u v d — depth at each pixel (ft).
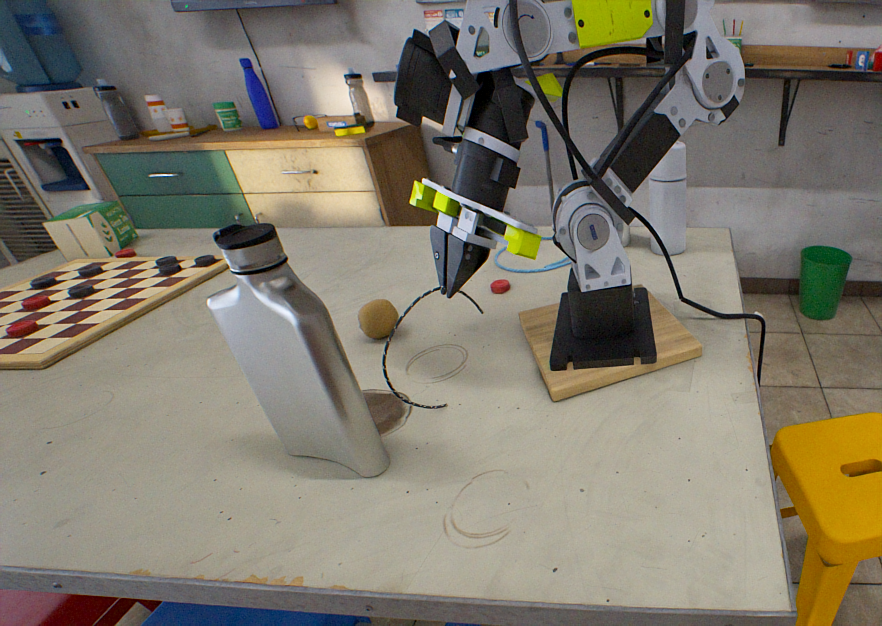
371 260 2.785
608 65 5.978
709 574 1.154
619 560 1.183
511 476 1.406
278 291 1.144
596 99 6.706
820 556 2.500
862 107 6.638
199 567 1.138
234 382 1.779
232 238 1.094
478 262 1.570
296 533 1.227
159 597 1.143
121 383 1.770
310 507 1.298
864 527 2.451
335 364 1.201
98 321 2.113
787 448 2.926
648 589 1.121
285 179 6.007
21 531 1.210
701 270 2.644
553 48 1.382
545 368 1.769
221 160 5.891
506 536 1.236
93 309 2.215
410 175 6.739
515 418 1.620
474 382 1.787
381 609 1.117
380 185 6.074
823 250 7.535
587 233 1.663
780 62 6.340
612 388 1.761
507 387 1.763
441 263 1.550
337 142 5.711
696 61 1.513
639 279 2.543
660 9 1.403
